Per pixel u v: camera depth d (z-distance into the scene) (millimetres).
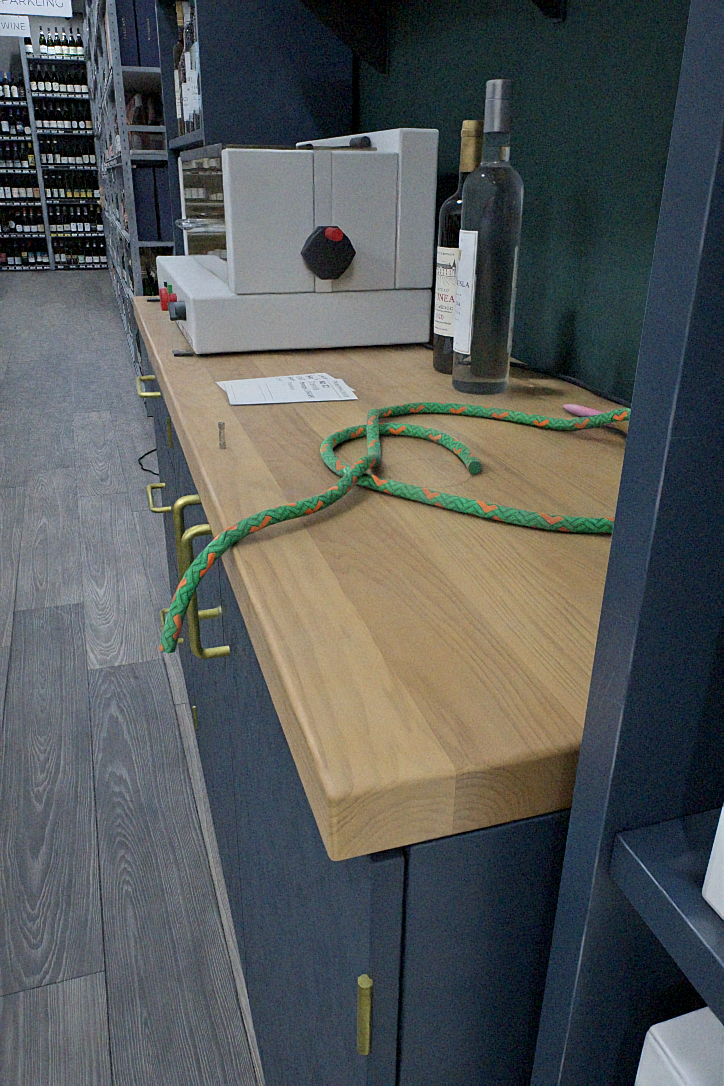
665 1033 338
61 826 1580
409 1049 429
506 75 1151
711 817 334
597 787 323
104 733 1844
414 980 407
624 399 973
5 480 3352
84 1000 1248
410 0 1440
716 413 260
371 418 800
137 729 1858
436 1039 432
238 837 995
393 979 405
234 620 776
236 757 907
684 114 235
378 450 741
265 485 686
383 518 622
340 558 556
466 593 511
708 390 255
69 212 10739
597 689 315
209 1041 1191
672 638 293
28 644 2189
